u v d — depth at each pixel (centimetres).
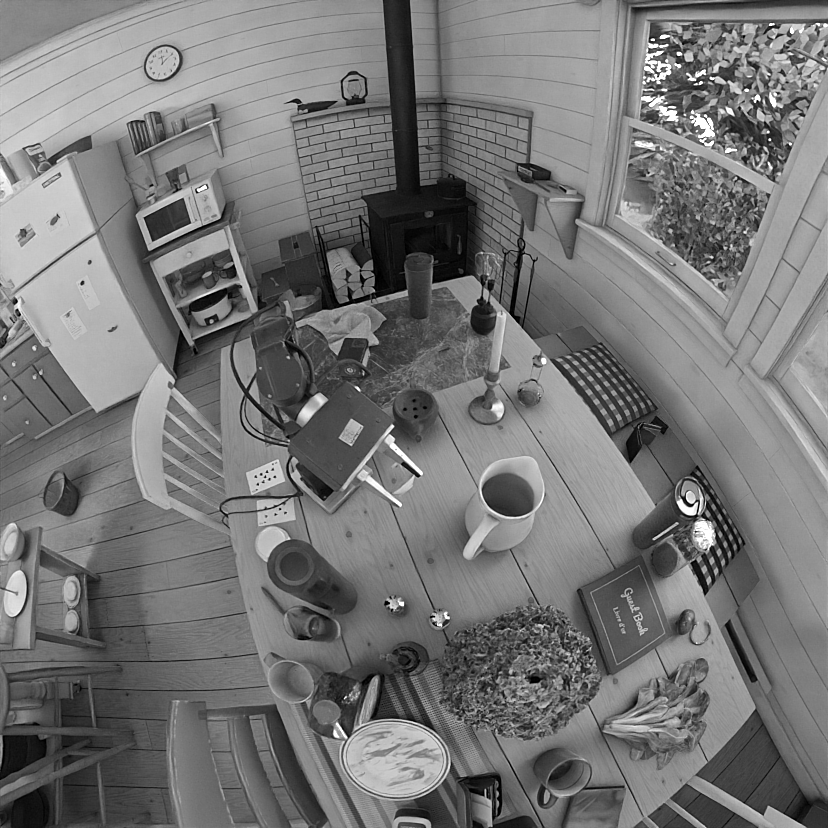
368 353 98.1
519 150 146.8
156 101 114.2
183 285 193.0
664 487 100.9
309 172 202.6
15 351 123.7
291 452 46.8
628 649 46.8
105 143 114.6
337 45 134.6
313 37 124.5
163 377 84.4
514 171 145.8
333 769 36.8
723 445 95.9
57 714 54.3
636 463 108.1
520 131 137.8
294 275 214.5
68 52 61.8
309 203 220.5
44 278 105.2
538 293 191.7
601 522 67.0
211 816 21.4
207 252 175.6
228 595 125.5
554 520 68.6
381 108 181.7
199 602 121.7
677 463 105.9
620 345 142.5
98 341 152.1
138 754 64.0
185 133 131.9
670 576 56.2
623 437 115.1
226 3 84.6
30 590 67.4
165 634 108.6
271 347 42.3
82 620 92.5
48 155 94.5
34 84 62.2
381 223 195.4
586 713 41.2
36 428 168.1
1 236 74.1
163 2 68.4
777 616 62.9
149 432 72.5
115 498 152.4
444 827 27.9
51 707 55.6
